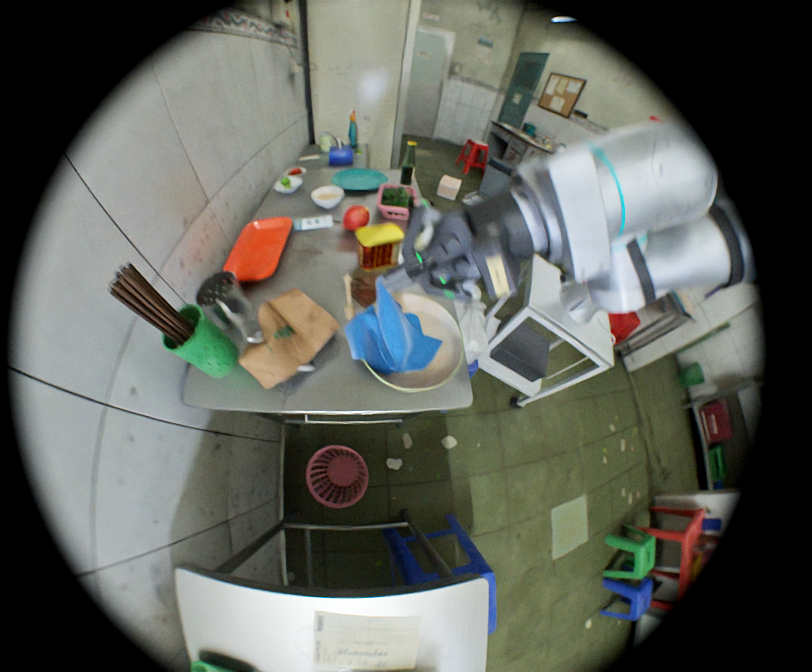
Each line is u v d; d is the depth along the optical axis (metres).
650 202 0.079
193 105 0.204
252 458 0.633
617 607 0.498
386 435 0.967
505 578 0.693
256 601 0.200
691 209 0.062
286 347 0.334
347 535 0.765
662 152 0.053
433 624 0.210
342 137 1.044
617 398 1.157
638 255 0.148
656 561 0.584
